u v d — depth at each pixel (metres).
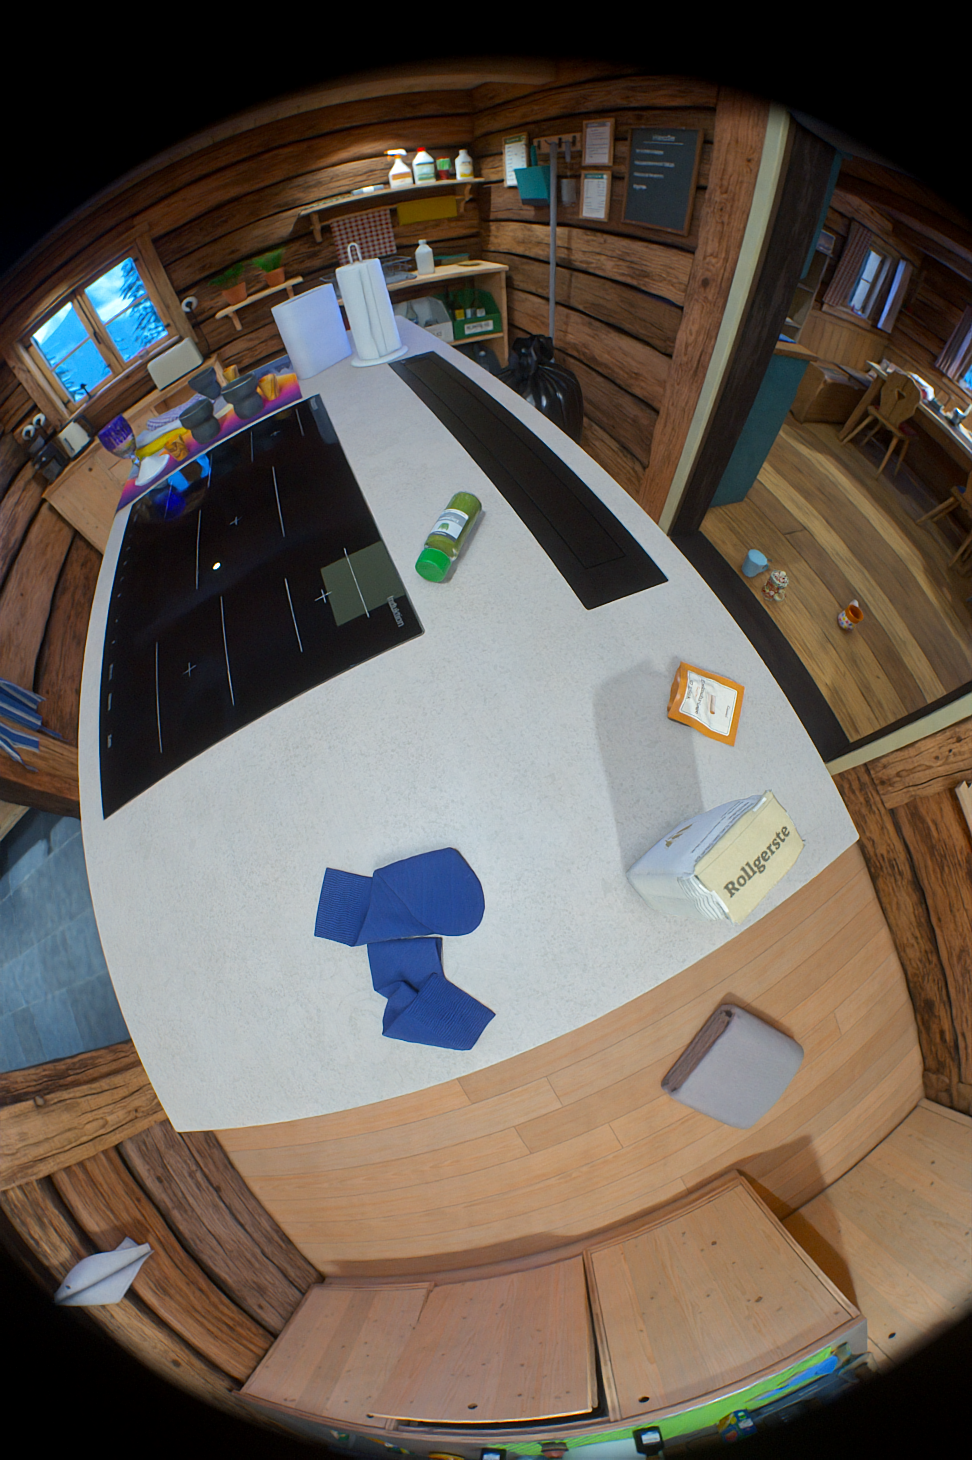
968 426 1.291
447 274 1.058
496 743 0.398
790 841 0.214
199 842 0.375
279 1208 0.864
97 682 0.441
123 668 0.444
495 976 0.341
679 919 0.350
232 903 0.358
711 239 0.429
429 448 0.530
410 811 0.382
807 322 1.383
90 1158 0.392
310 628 0.440
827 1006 1.079
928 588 1.582
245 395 0.558
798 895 1.196
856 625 1.487
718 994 1.124
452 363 0.633
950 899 0.814
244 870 0.367
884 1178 0.651
